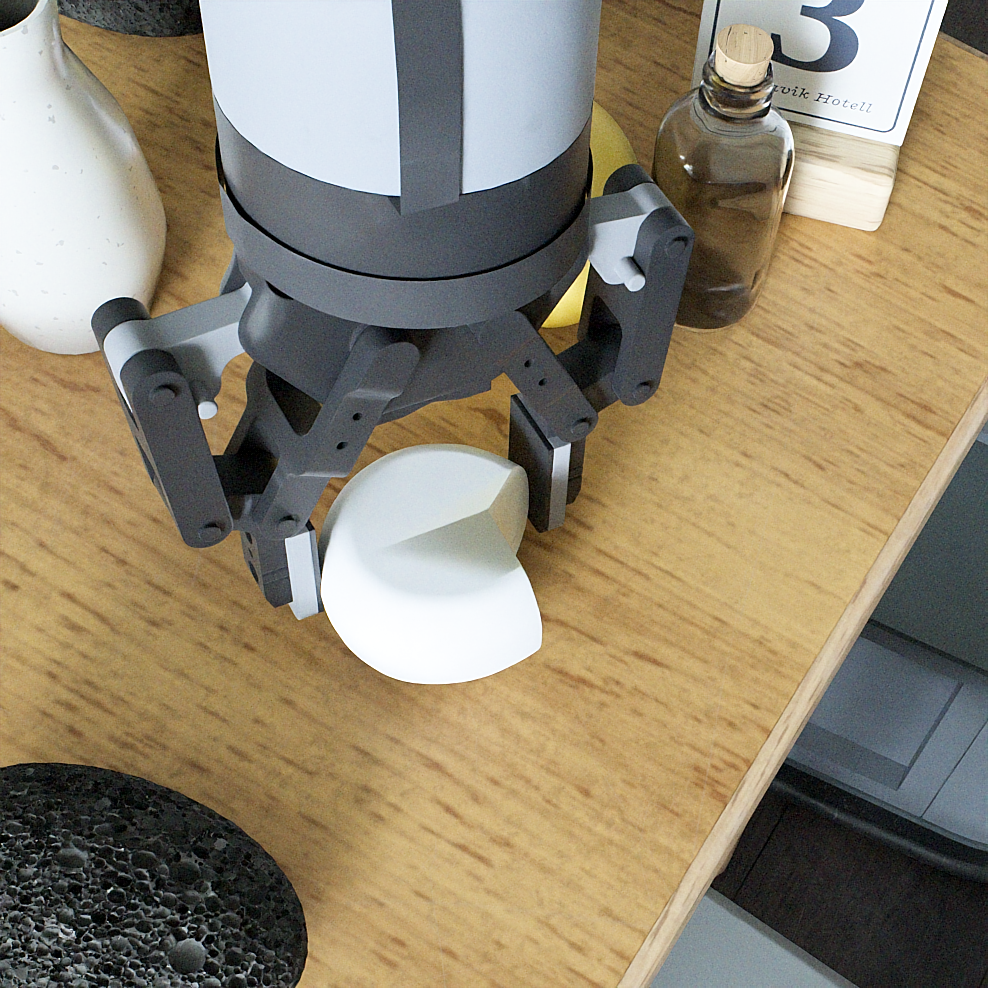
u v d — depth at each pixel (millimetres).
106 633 436
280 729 433
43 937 365
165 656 436
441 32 276
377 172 300
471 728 441
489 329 367
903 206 548
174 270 490
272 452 400
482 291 329
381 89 286
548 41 293
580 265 380
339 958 409
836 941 1211
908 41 487
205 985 370
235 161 316
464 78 287
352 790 428
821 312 523
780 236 534
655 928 427
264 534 392
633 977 420
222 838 387
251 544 408
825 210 532
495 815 432
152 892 372
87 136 411
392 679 444
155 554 449
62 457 457
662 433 493
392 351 356
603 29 561
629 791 441
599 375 424
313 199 308
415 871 422
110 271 439
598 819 436
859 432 505
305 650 444
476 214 313
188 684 434
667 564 473
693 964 717
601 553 471
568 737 445
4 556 441
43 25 382
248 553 416
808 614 474
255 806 422
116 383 353
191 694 433
